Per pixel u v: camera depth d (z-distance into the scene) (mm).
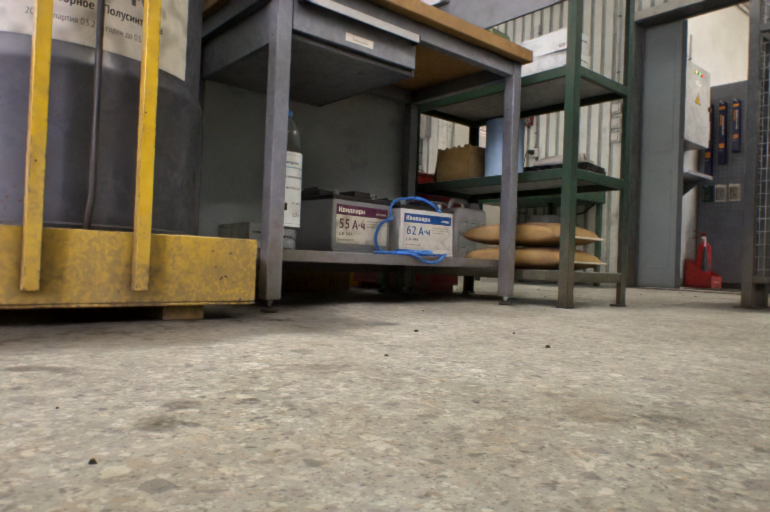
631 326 1348
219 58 1643
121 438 398
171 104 1165
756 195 2293
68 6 1001
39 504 291
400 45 1584
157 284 1069
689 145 5110
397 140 2337
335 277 2453
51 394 511
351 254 1545
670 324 1439
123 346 784
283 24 1346
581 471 369
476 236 2248
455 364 744
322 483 332
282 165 1349
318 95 1864
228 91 1864
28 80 976
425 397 555
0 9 962
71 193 1008
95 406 477
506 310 1687
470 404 534
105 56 1040
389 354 804
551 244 2066
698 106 5049
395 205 1919
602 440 437
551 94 2208
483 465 373
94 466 345
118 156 1060
